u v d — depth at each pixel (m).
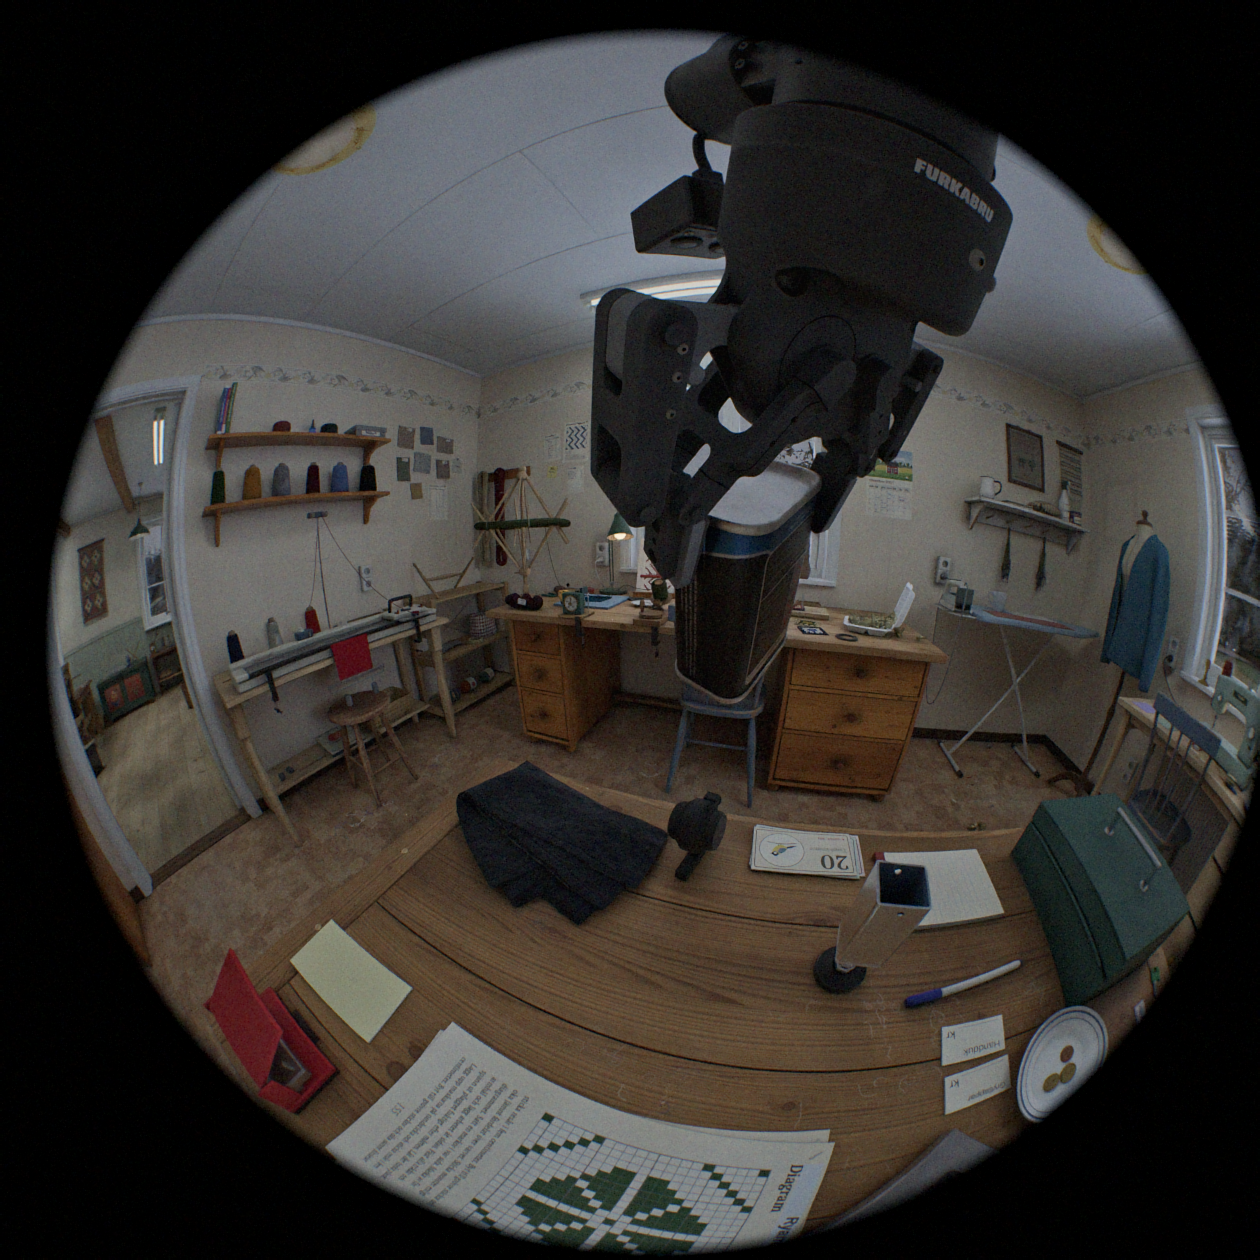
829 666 1.308
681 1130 0.087
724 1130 0.085
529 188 0.511
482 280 1.012
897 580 1.723
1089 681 1.182
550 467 2.139
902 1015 0.148
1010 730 1.665
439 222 0.551
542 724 1.827
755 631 0.161
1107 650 0.844
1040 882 0.195
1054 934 0.133
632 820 0.394
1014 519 1.359
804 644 1.244
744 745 1.939
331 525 1.348
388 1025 0.125
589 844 0.342
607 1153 0.065
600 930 0.269
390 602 1.409
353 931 0.200
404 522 1.816
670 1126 0.091
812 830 0.389
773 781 1.517
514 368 2.001
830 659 1.300
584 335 1.717
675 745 1.524
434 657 1.728
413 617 1.429
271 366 0.700
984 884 0.241
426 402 1.723
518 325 1.497
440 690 1.786
